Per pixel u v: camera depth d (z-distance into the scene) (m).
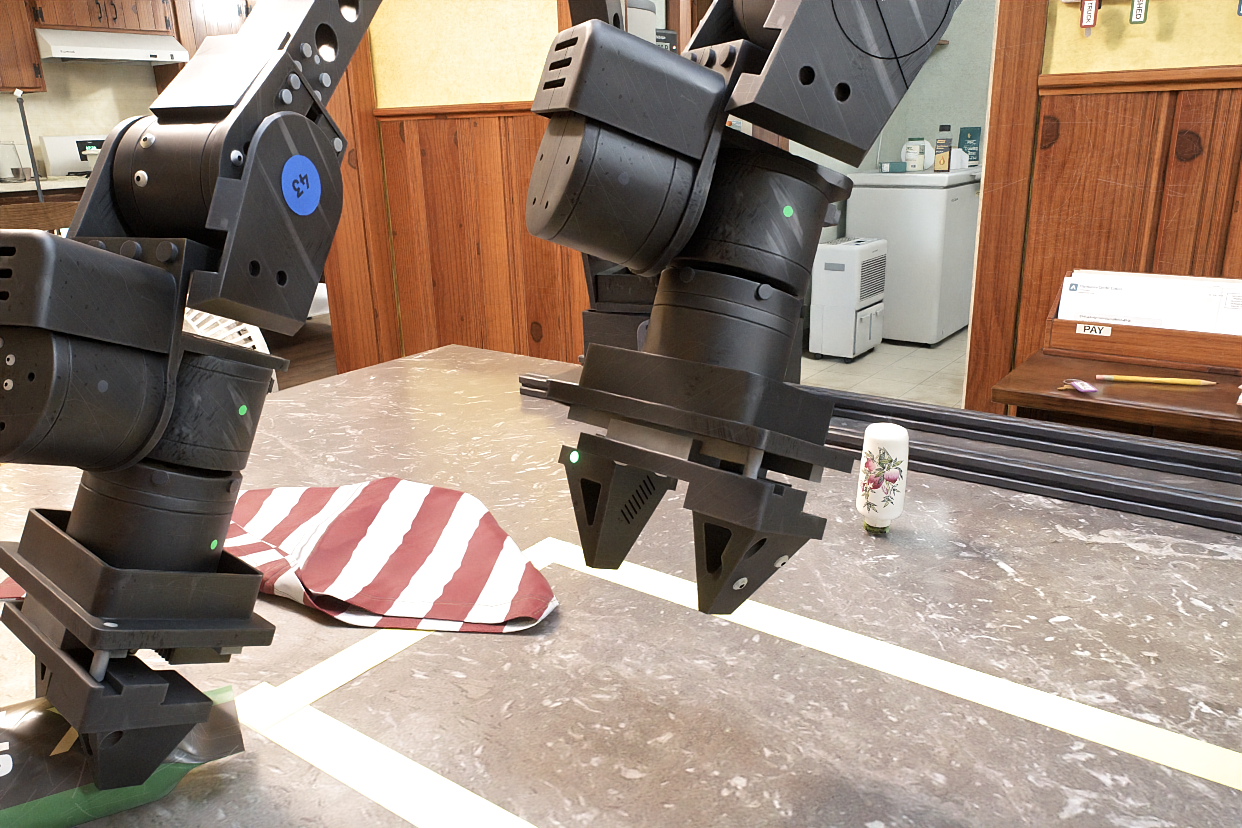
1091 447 0.730
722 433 0.314
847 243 4.311
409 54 2.216
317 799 0.383
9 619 0.356
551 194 0.324
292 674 0.472
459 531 0.609
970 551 0.583
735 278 0.336
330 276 2.491
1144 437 0.716
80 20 5.062
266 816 0.374
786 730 0.417
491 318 2.263
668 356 0.342
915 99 5.264
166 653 0.369
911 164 4.623
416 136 2.260
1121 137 1.372
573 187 0.310
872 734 0.413
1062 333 1.357
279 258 0.358
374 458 0.780
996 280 1.529
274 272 0.356
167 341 0.328
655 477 0.395
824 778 0.386
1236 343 1.231
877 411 0.830
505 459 0.768
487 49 2.069
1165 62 1.329
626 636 0.498
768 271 0.338
